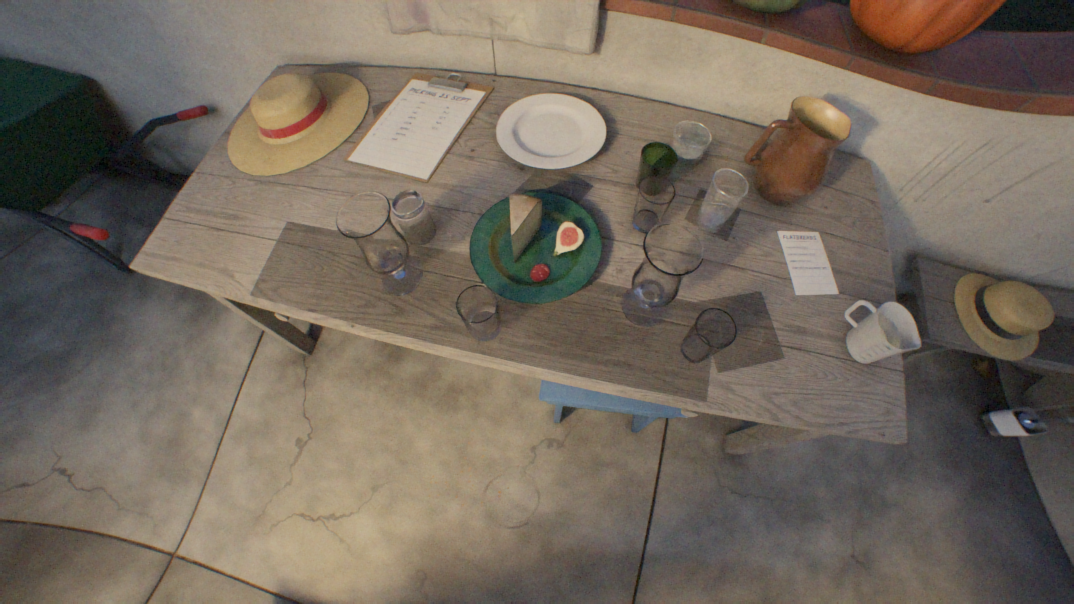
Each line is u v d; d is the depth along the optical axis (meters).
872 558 1.205
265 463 1.303
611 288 0.771
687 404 0.690
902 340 0.667
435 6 0.839
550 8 0.796
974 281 1.140
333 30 0.959
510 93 0.978
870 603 1.147
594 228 0.796
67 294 1.543
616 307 0.757
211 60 1.101
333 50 1.024
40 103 1.190
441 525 1.258
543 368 0.710
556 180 0.868
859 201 0.881
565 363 0.714
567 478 1.331
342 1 0.874
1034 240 1.034
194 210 0.836
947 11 0.621
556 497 1.306
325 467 1.313
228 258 0.784
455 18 0.864
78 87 1.253
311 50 1.029
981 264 1.176
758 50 0.805
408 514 1.267
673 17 0.781
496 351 0.720
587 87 1.023
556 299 0.735
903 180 0.988
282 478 1.287
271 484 1.275
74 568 1.142
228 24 0.970
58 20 1.098
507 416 1.408
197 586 1.124
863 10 0.695
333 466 1.316
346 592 1.150
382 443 1.357
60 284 1.563
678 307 0.759
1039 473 1.323
